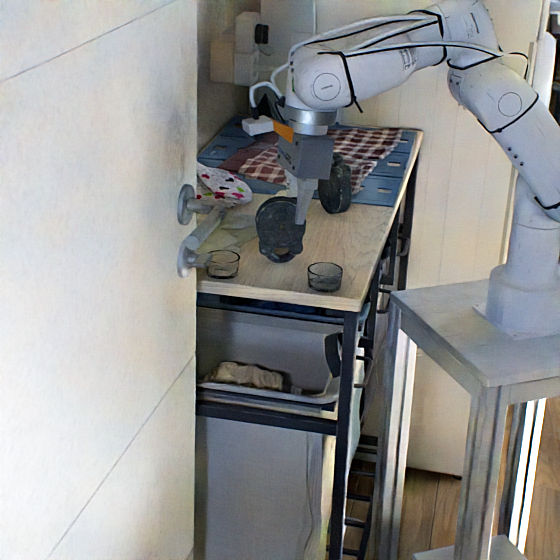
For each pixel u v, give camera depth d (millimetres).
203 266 1455
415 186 2384
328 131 2284
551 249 1707
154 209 1336
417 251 2509
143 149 1272
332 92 1482
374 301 1878
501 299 1740
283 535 1815
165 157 1350
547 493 2702
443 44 1459
